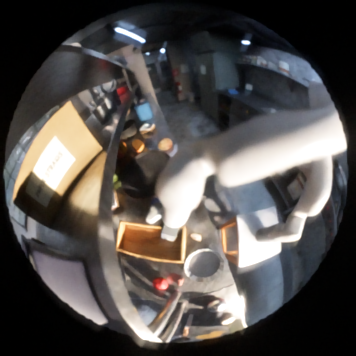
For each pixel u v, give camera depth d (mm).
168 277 295
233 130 103
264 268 578
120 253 378
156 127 934
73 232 114
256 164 87
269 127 70
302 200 128
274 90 856
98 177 178
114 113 436
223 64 1084
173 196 136
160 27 484
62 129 124
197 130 2181
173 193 134
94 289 51
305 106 434
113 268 95
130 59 1370
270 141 71
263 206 1059
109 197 177
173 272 308
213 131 2074
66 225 124
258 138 79
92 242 104
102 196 157
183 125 2396
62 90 193
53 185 133
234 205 1185
